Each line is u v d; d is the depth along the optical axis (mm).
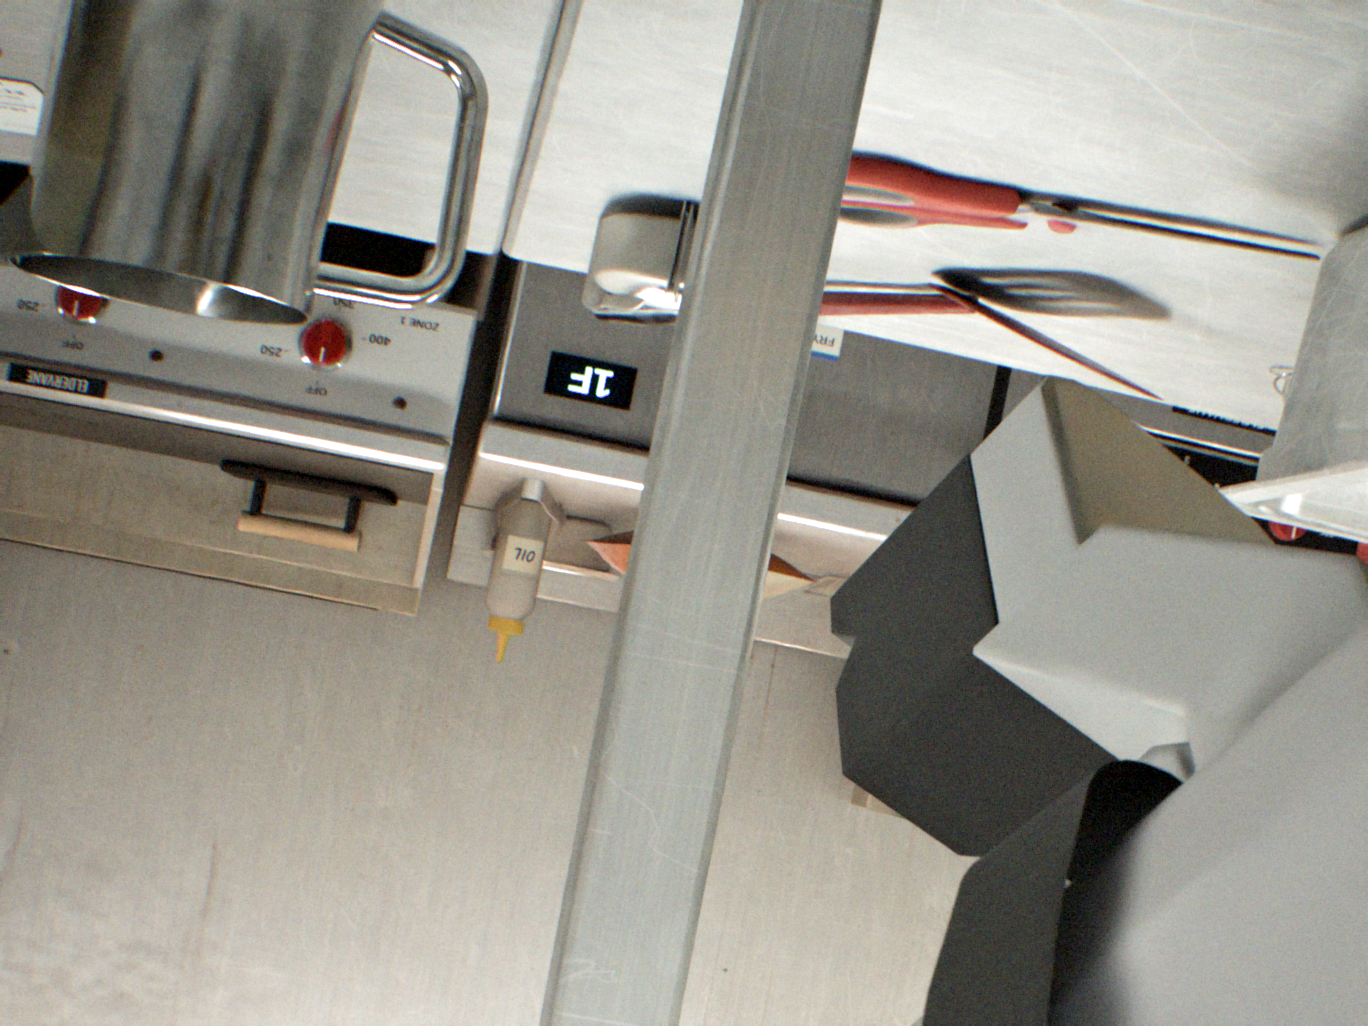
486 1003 3466
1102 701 91
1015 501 104
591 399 2559
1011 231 992
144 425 2670
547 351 2548
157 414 2461
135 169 678
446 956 3450
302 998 3421
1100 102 774
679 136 934
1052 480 102
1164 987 60
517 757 3437
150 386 2455
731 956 3518
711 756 583
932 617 105
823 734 3509
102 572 3310
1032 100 788
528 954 3469
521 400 2548
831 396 2604
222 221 686
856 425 2612
